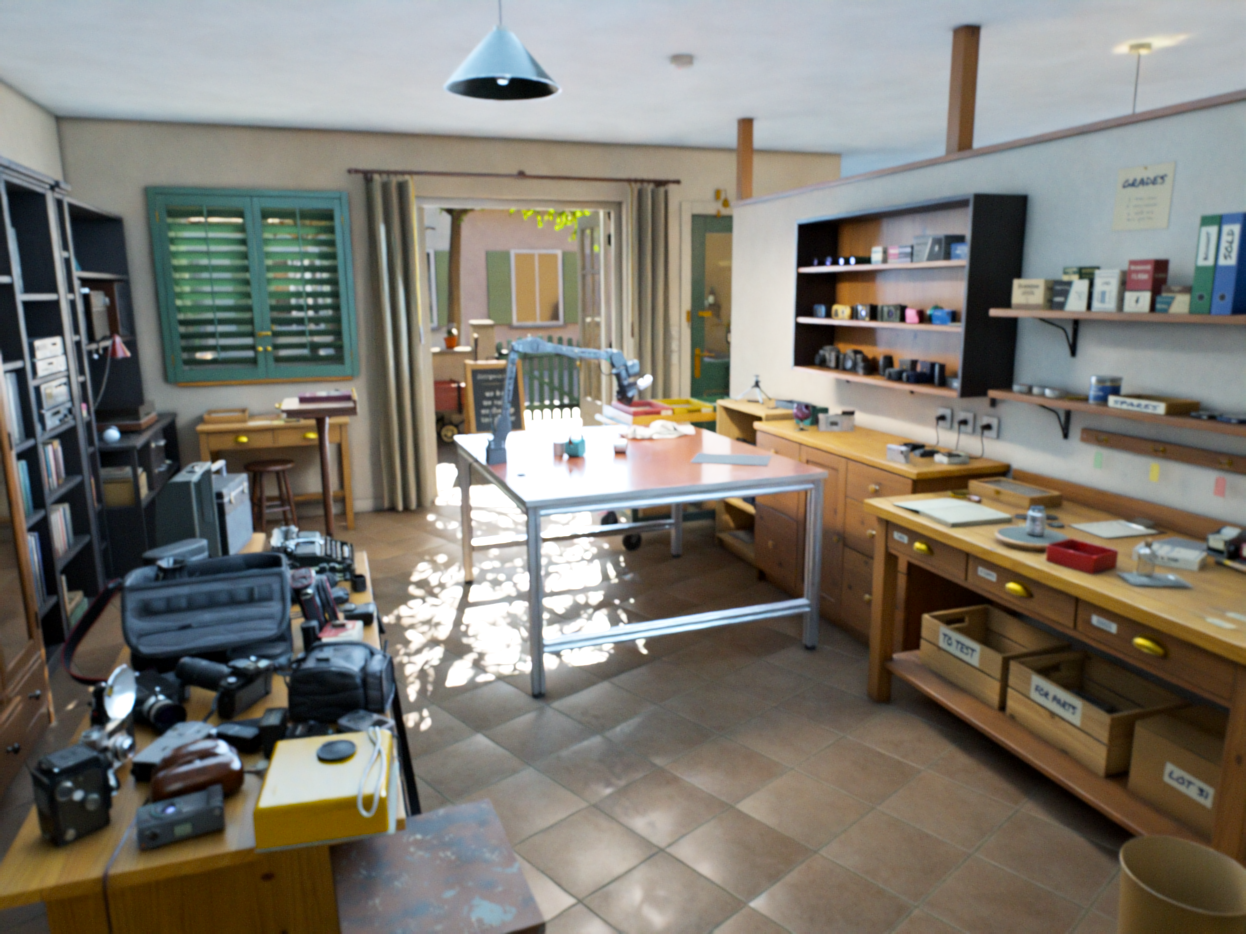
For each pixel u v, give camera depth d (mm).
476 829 1911
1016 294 3138
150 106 4959
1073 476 3158
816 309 4411
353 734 1933
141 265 5501
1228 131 2534
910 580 3421
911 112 5300
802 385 4933
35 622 3095
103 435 4515
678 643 3865
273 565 2726
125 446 4477
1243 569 2349
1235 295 2337
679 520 5057
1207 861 1960
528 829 2540
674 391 6836
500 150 6076
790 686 3439
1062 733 2616
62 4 3200
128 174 5388
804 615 3783
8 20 3382
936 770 2833
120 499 4570
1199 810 2224
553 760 2912
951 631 3066
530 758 2925
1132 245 2861
